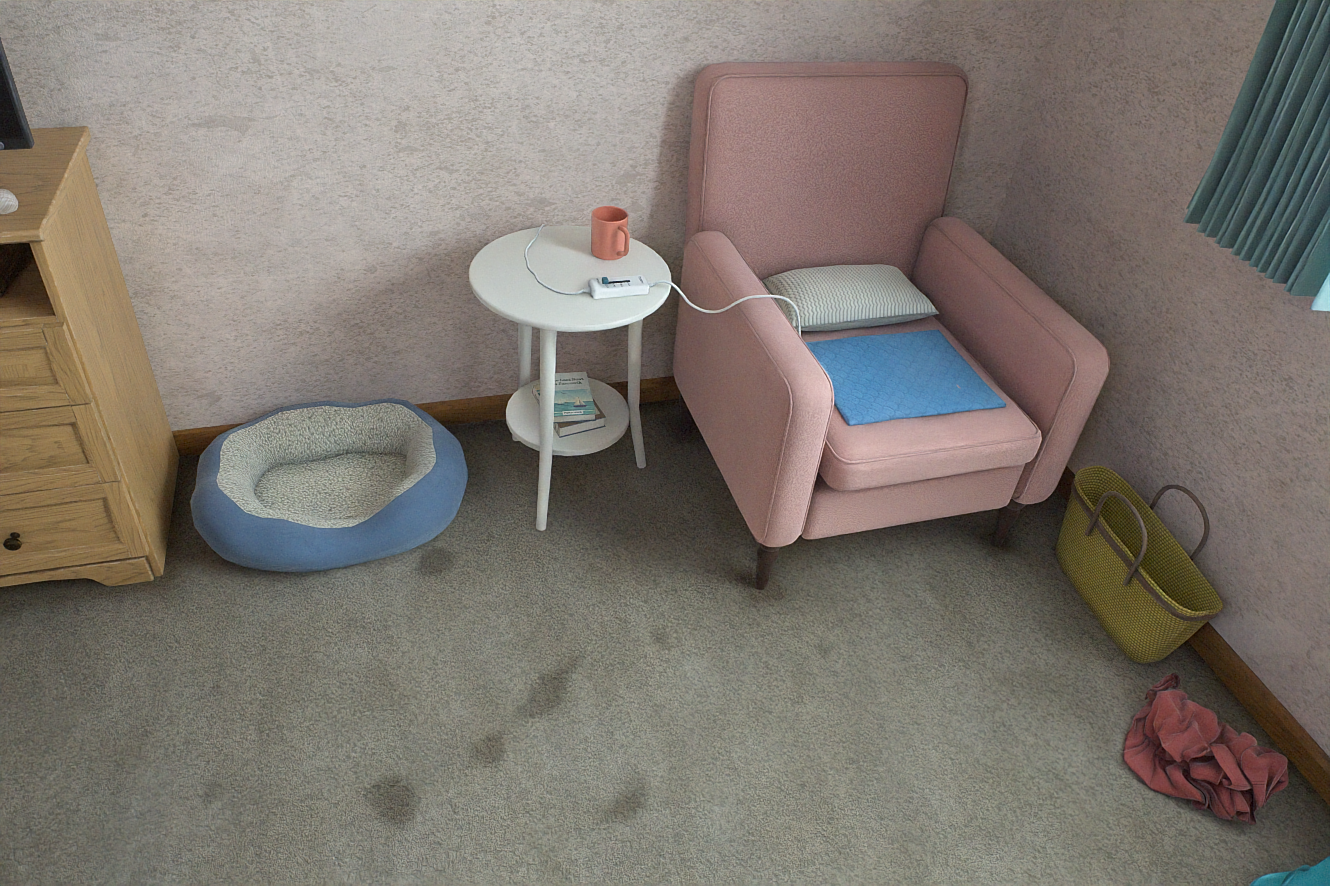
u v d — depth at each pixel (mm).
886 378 2084
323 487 2228
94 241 1836
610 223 2029
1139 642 2047
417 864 1606
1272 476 1900
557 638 2012
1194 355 2056
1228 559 2031
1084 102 2279
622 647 2008
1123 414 2285
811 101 2136
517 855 1635
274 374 2299
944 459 1943
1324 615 1820
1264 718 1969
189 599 2005
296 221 2076
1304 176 1607
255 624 1970
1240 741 1850
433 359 2407
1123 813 1793
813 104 2140
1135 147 2143
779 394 1787
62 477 1800
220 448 2143
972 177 2542
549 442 2123
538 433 2203
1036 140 2463
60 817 1608
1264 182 1709
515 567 2160
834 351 2145
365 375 2377
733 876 1638
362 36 1878
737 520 2344
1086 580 2194
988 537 2372
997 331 2154
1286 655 1914
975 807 1780
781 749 1846
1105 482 2259
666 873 1633
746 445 1969
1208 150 1953
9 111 1544
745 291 1997
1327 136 1562
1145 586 1988
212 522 2001
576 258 2086
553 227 2192
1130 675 2061
